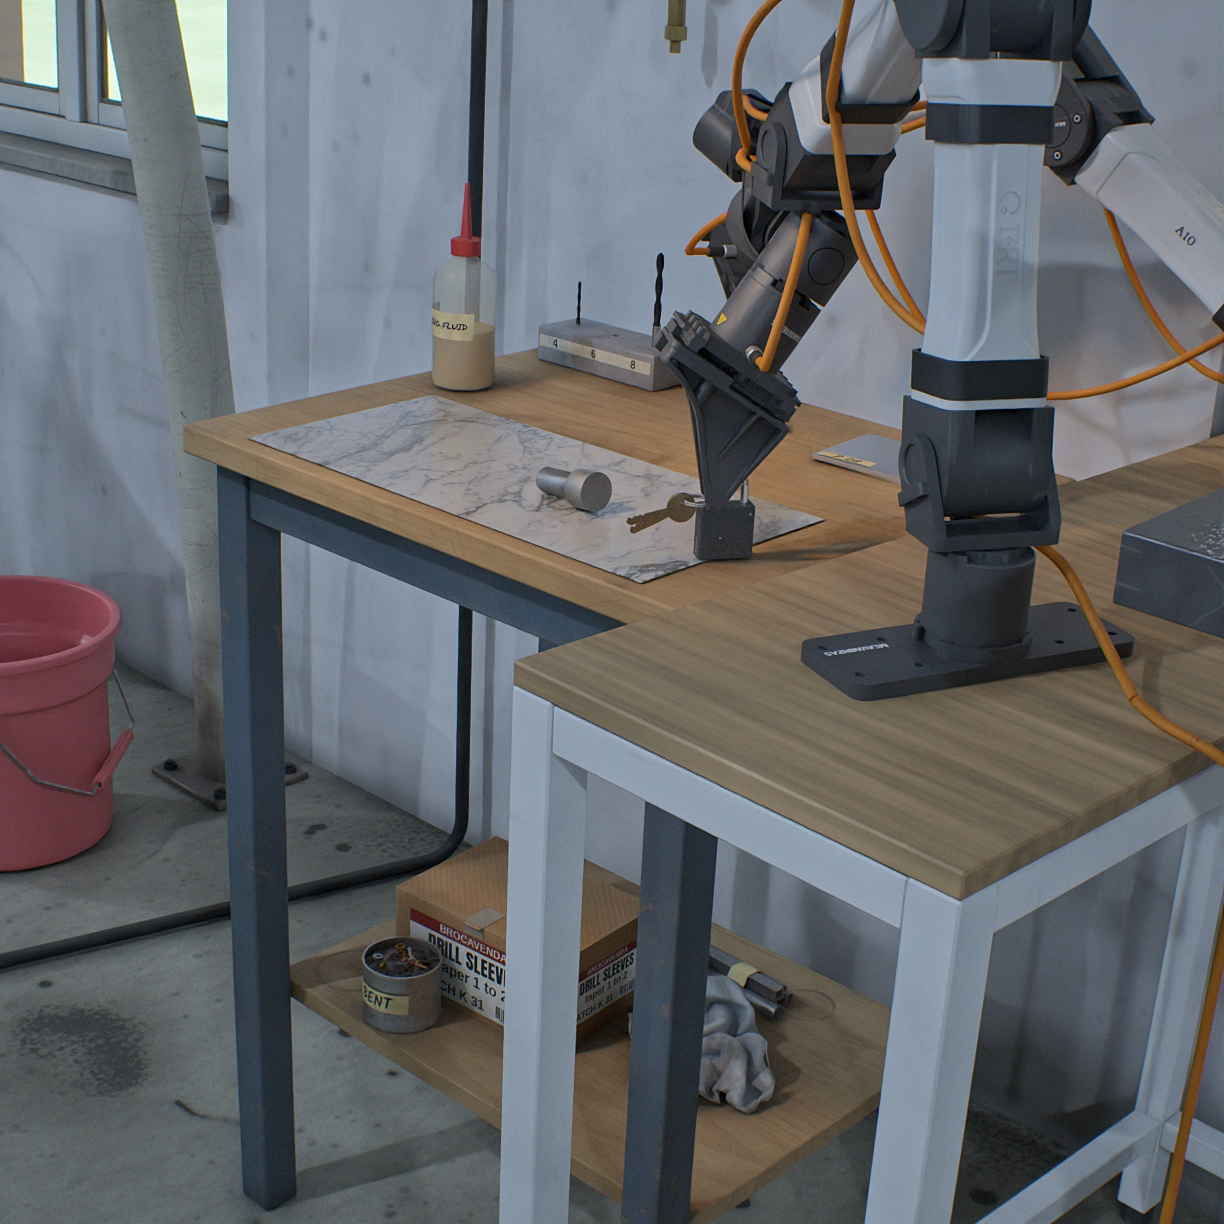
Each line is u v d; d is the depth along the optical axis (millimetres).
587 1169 1656
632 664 1149
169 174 2437
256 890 1821
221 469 1694
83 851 2616
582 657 1155
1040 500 1151
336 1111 2118
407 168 2453
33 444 3228
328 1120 2102
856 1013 1889
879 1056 1823
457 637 2602
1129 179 1481
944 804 1001
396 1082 2173
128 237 2902
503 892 1874
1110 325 1845
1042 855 983
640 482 1584
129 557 3105
